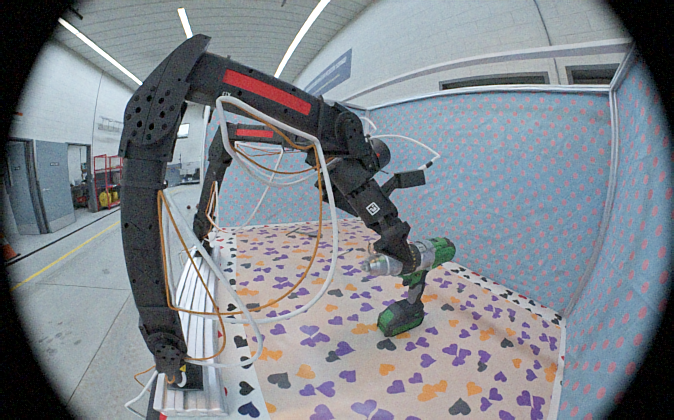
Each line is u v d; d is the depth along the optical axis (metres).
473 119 0.588
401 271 0.320
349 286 0.572
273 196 1.069
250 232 0.941
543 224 0.370
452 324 0.378
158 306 0.119
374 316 0.442
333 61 3.520
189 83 0.101
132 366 0.323
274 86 0.176
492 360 0.223
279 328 0.374
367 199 0.303
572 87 0.166
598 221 0.172
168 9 0.995
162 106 0.090
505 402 0.112
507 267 0.497
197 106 7.416
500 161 0.517
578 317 0.150
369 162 0.313
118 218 2.281
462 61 0.384
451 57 1.272
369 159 0.314
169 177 7.614
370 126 1.203
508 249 0.502
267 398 0.185
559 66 0.392
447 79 1.417
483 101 0.521
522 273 0.433
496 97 0.462
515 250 0.473
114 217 2.269
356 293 0.539
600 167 0.154
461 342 0.309
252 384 0.207
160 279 0.125
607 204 0.139
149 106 0.080
